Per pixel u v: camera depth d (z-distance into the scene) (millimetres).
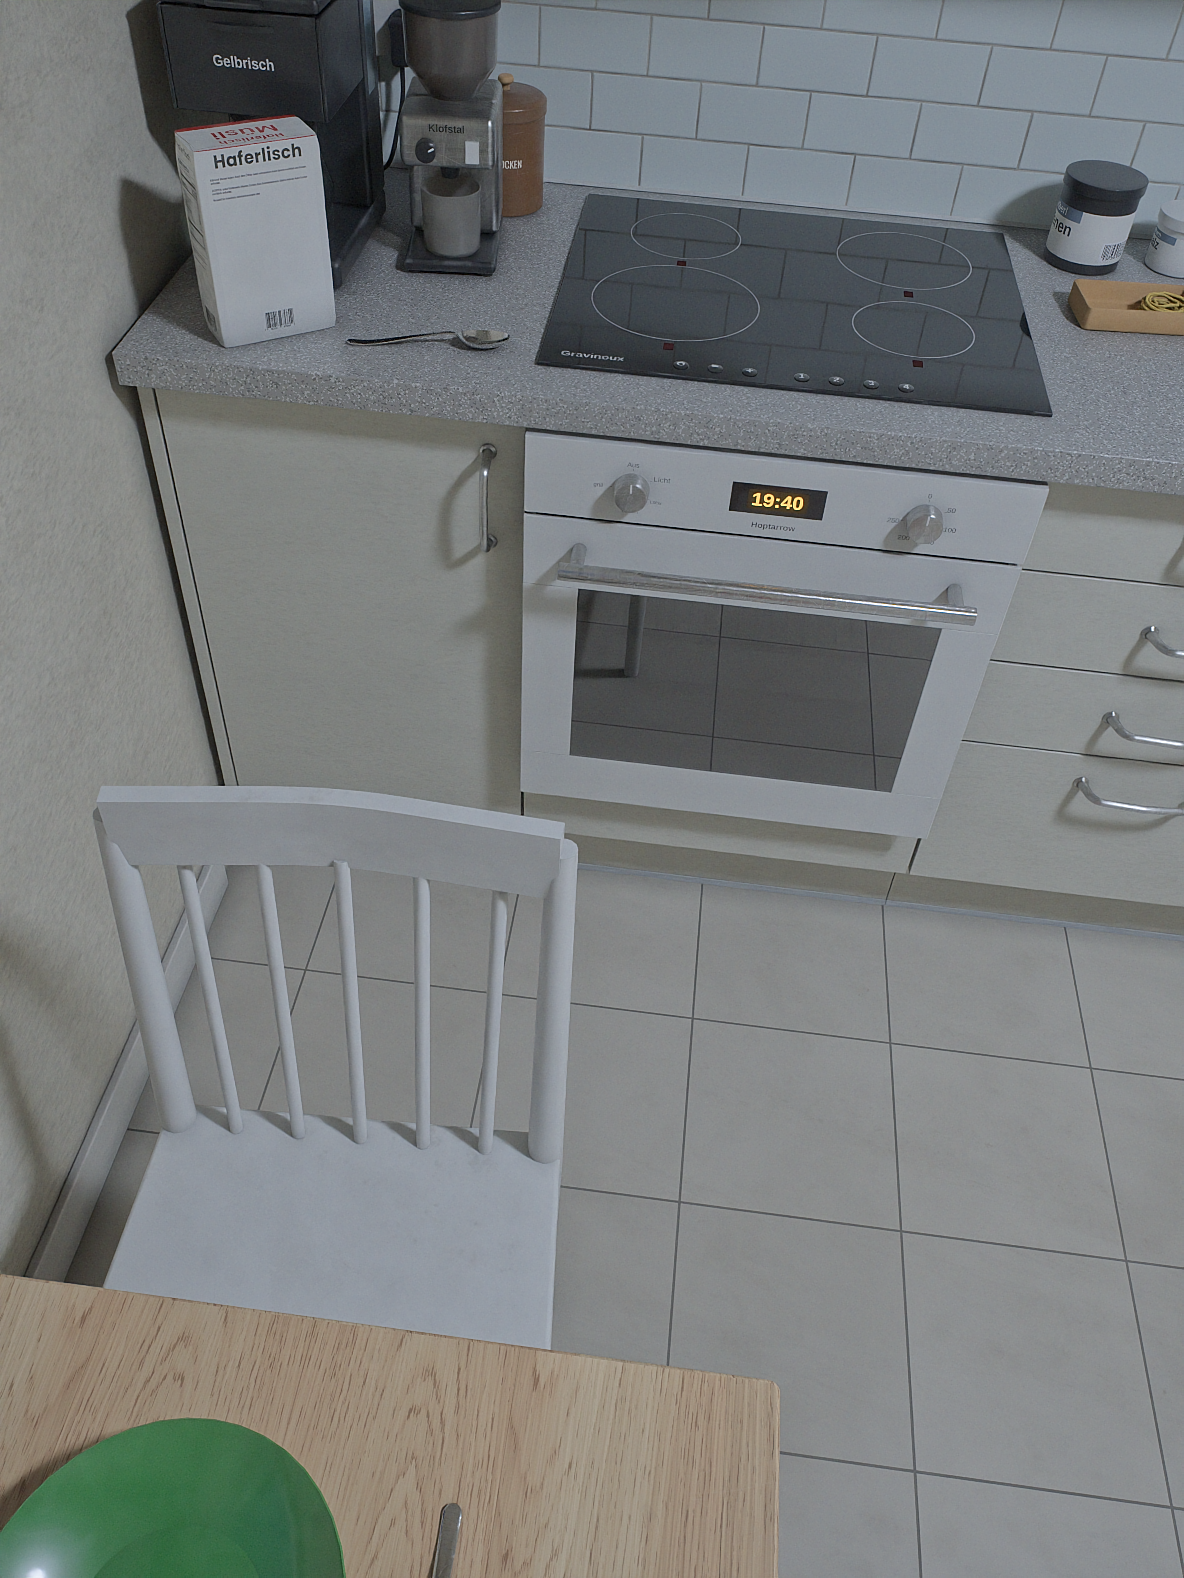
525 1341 1148
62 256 1343
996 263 1725
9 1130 1454
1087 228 1684
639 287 1620
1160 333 1608
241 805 1019
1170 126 1721
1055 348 1571
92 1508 755
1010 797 1829
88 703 1527
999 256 1742
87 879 1581
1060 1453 1534
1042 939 2086
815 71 1723
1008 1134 1832
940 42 1682
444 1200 1238
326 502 1607
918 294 1645
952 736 1705
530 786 1866
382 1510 783
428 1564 764
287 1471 761
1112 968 2051
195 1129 1278
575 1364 850
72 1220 1622
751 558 1543
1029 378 1500
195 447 1572
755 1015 1954
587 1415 828
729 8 1683
